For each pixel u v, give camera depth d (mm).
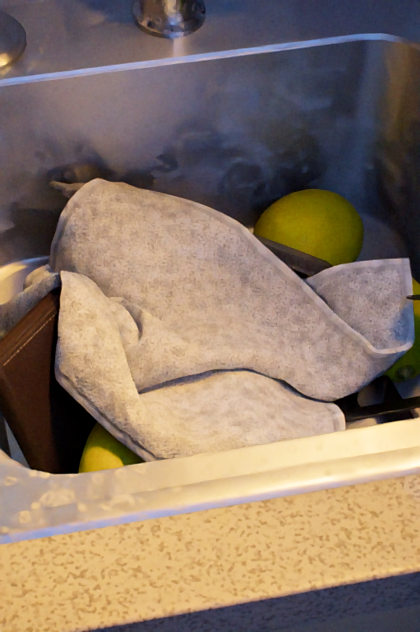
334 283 1249
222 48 1261
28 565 975
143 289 1247
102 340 1158
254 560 980
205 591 966
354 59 1287
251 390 1186
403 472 1020
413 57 1277
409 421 1044
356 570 978
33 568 974
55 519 990
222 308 1263
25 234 1337
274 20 1283
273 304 1263
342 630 1106
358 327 1235
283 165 1345
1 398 1158
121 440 1137
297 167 1350
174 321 1256
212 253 1260
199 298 1262
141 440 1126
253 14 1287
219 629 980
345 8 1294
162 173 1324
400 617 1109
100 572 973
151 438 1123
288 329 1261
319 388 1223
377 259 1365
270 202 1369
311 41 1270
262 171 1345
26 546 983
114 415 1137
